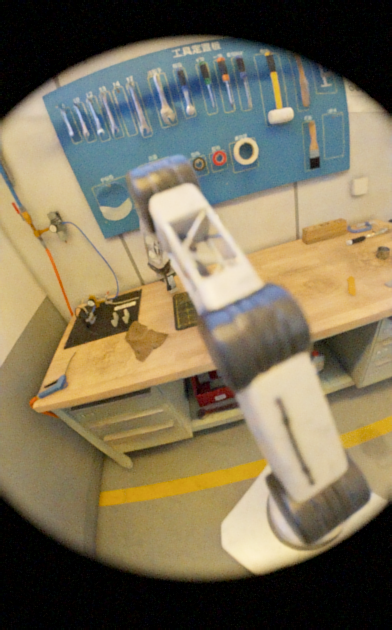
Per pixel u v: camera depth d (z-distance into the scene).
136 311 1.228
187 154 1.066
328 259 1.165
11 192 1.015
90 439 1.131
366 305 0.864
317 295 0.982
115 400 0.953
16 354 1.061
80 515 1.080
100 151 1.007
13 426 0.914
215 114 0.980
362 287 0.945
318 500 0.340
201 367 0.865
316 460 0.338
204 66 0.827
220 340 0.307
